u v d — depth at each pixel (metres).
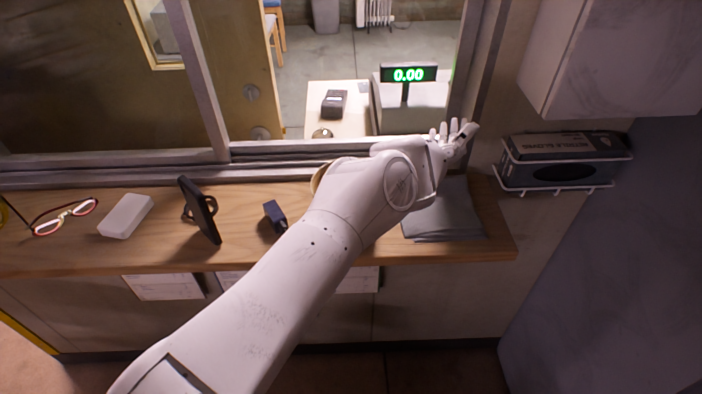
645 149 0.803
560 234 1.120
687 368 0.722
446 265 1.218
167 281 1.196
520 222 1.076
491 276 1.271
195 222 0.843
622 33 0.555
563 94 0.624
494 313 1.457
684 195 0.715
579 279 1.048
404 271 1.235
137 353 1.611
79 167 0.937
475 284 1.304
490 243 0.785
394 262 0.779
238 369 0.293
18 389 1.591
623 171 0.869
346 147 0.956
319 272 0.364
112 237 0.817
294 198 0.889
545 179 0.855
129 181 0.924
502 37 0.699
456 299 1.373
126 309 1.357
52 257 0.783
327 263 0.372
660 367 0.784
